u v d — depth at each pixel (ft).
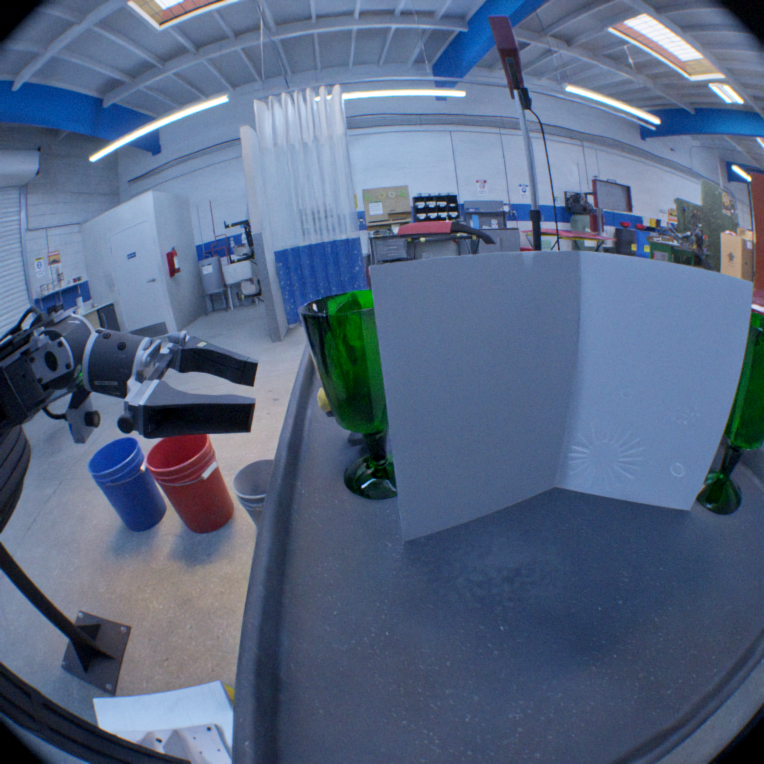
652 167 19.681
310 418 1.312
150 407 0.626
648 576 0.486
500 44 1.956
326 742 0.315
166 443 4.348
